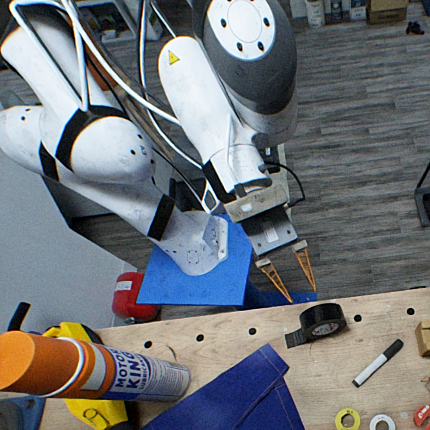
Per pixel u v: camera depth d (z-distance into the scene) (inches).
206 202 15.82
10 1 12.58
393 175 67.78
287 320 21.06
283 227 15.74
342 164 69.75
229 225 31.24
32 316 41.31
